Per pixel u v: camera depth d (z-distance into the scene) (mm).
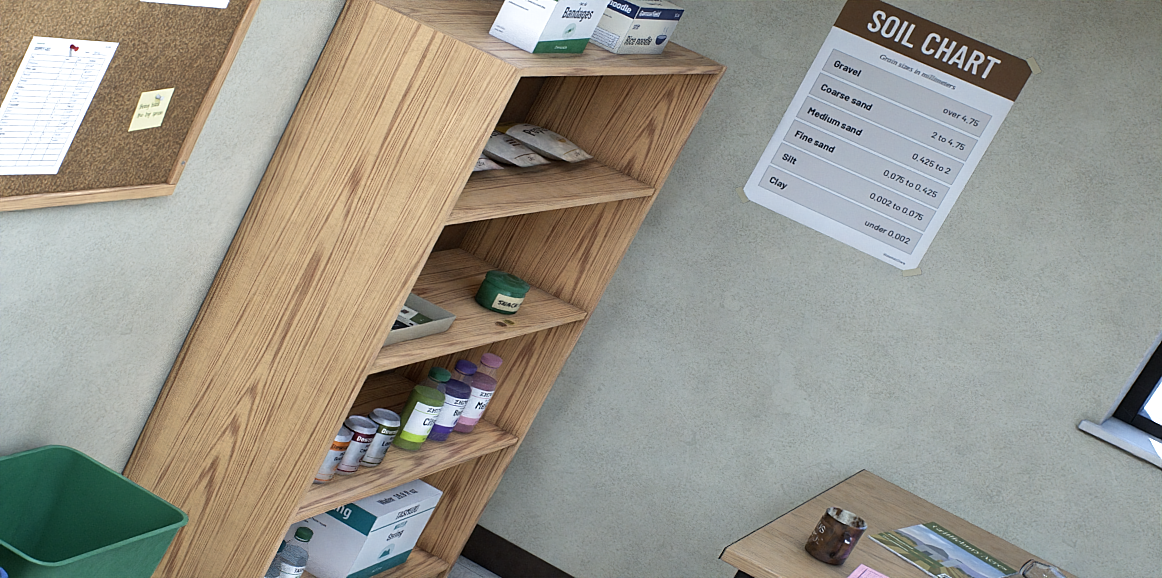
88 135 3115
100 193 3220
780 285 4562
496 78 3434
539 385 4497
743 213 4573
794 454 4604
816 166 4490
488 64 3437
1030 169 4306
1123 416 4425
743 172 4560
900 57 4383
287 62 3491
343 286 3608
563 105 4382
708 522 4711
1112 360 4293
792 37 4473
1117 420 4417
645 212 4345
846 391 4535
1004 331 4376
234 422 3740
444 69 3471
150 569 3455
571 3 3594
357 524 4288
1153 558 4316
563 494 4849
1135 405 4412
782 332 4576
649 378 4720
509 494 4907
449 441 4364
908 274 4441
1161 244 4221
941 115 4365
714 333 4641
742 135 4549
